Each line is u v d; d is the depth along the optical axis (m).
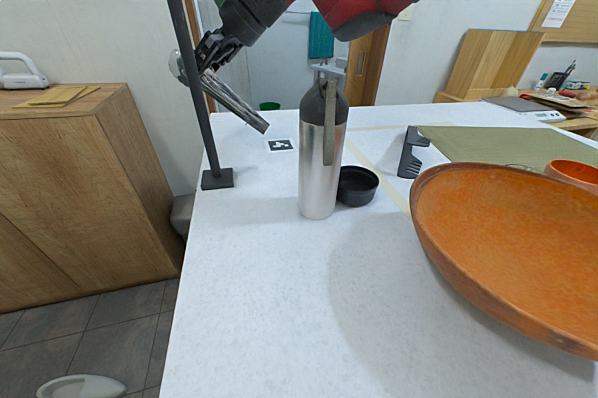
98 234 0.924
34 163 0.715
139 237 0.987
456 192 0.366
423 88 1.325
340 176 0.467
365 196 0.407
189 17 0.861
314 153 0.315
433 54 1.219
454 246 0.334
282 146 0.605
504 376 0.228
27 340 0.994
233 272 0.307
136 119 0.970
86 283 1.057
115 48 0.863
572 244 0.308
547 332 0.171
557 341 0.173
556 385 0.224
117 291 1.181
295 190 0.456
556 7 1.223
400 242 0.361
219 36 0.407
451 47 1.224
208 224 0.374
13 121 0.641
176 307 0.268
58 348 0.976
